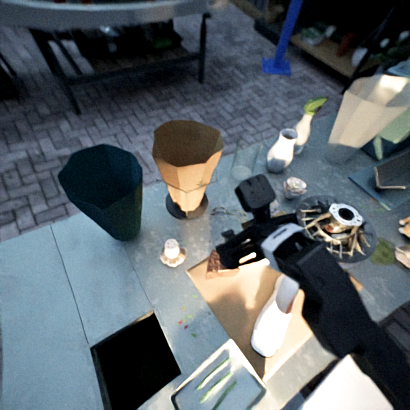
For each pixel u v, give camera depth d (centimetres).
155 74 314.5
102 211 60.6
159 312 73.7
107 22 212.6
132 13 216.7
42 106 262.0
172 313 73.7
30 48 314.4
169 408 62.3
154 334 150.8
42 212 193.2
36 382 64.3
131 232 81.6
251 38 385.6
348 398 68.0
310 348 71.5
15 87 273.3
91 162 71.2
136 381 133.7
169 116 271.4
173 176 72.4
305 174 109.6
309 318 30.8
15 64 294.2
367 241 87.2
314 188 105.3
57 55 315.0
